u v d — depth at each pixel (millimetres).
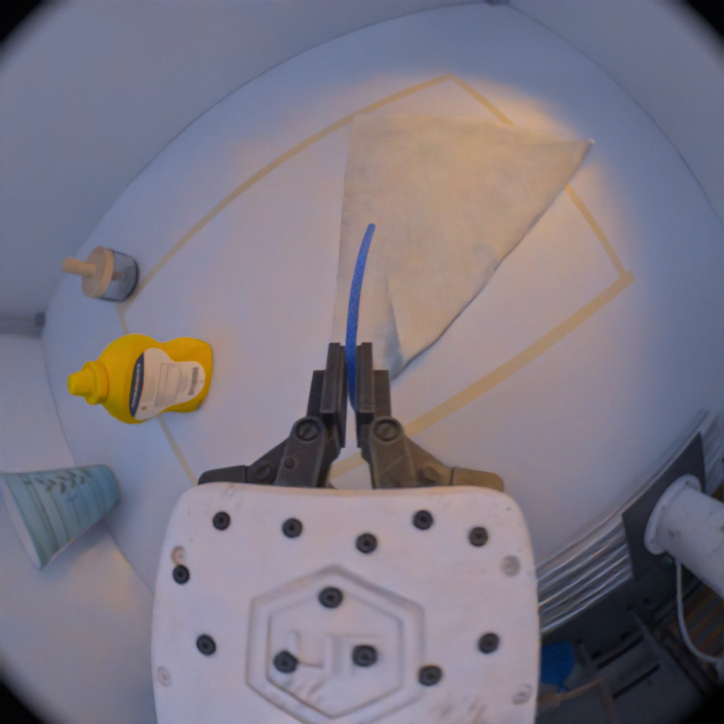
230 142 341
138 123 280
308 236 325
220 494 65
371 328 316
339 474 326
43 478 235
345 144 317
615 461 276
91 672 141
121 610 302
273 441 337
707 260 234
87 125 209
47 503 215
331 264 322
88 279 289
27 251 283
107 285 298
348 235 318
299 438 97
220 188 343
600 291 277
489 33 273
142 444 373
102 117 219
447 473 90
